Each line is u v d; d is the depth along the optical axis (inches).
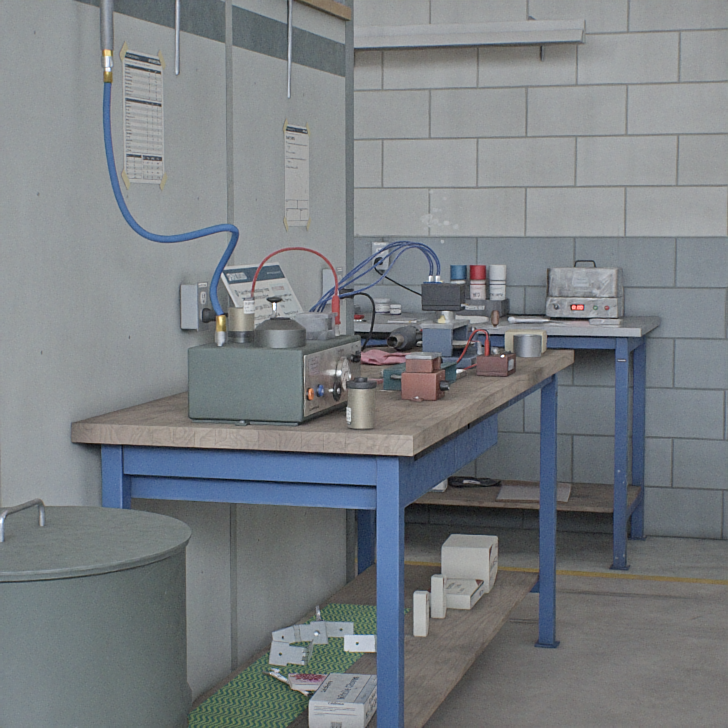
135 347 138.78
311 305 185.84
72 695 83.43
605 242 260.16
